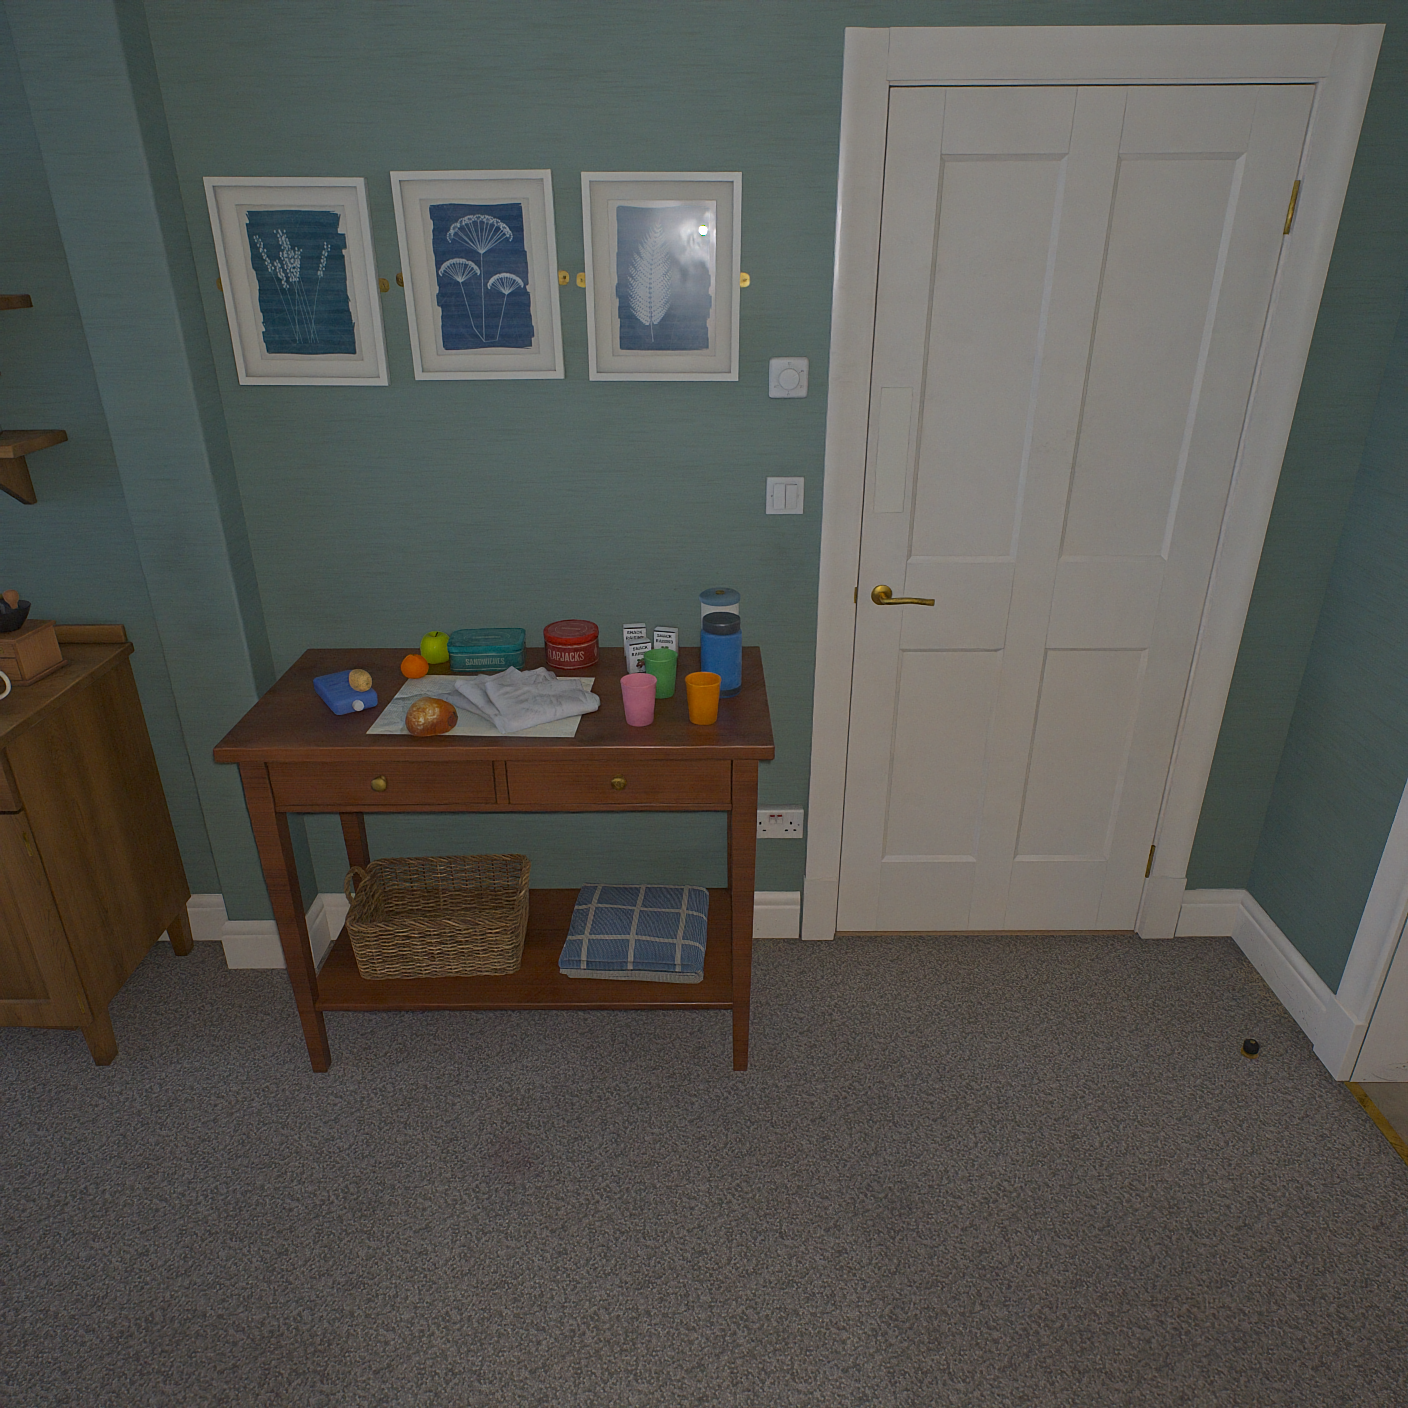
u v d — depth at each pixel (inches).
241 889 103.01
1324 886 94.90
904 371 86.37
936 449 89.55
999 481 90.74
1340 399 87.23
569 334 85.06
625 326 84.43
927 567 93.65
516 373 85.48
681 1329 70.93
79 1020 89.98
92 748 90.67
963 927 110.83
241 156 79.54
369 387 86.88
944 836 106.43
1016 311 84.76
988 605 95.21
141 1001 101.83
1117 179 80.43
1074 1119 87.58
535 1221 78.78
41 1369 68.66
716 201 80.46
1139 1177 82.15
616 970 91.82
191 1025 98.67
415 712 78.35
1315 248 81.57
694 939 92.33
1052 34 75.37
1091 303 84.08
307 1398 66.84
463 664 90.20
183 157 79.58
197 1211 79.76
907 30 75.31
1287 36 75.43
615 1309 72.28
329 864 107.36
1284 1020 98.46
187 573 88.95
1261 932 104.49
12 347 85.54
